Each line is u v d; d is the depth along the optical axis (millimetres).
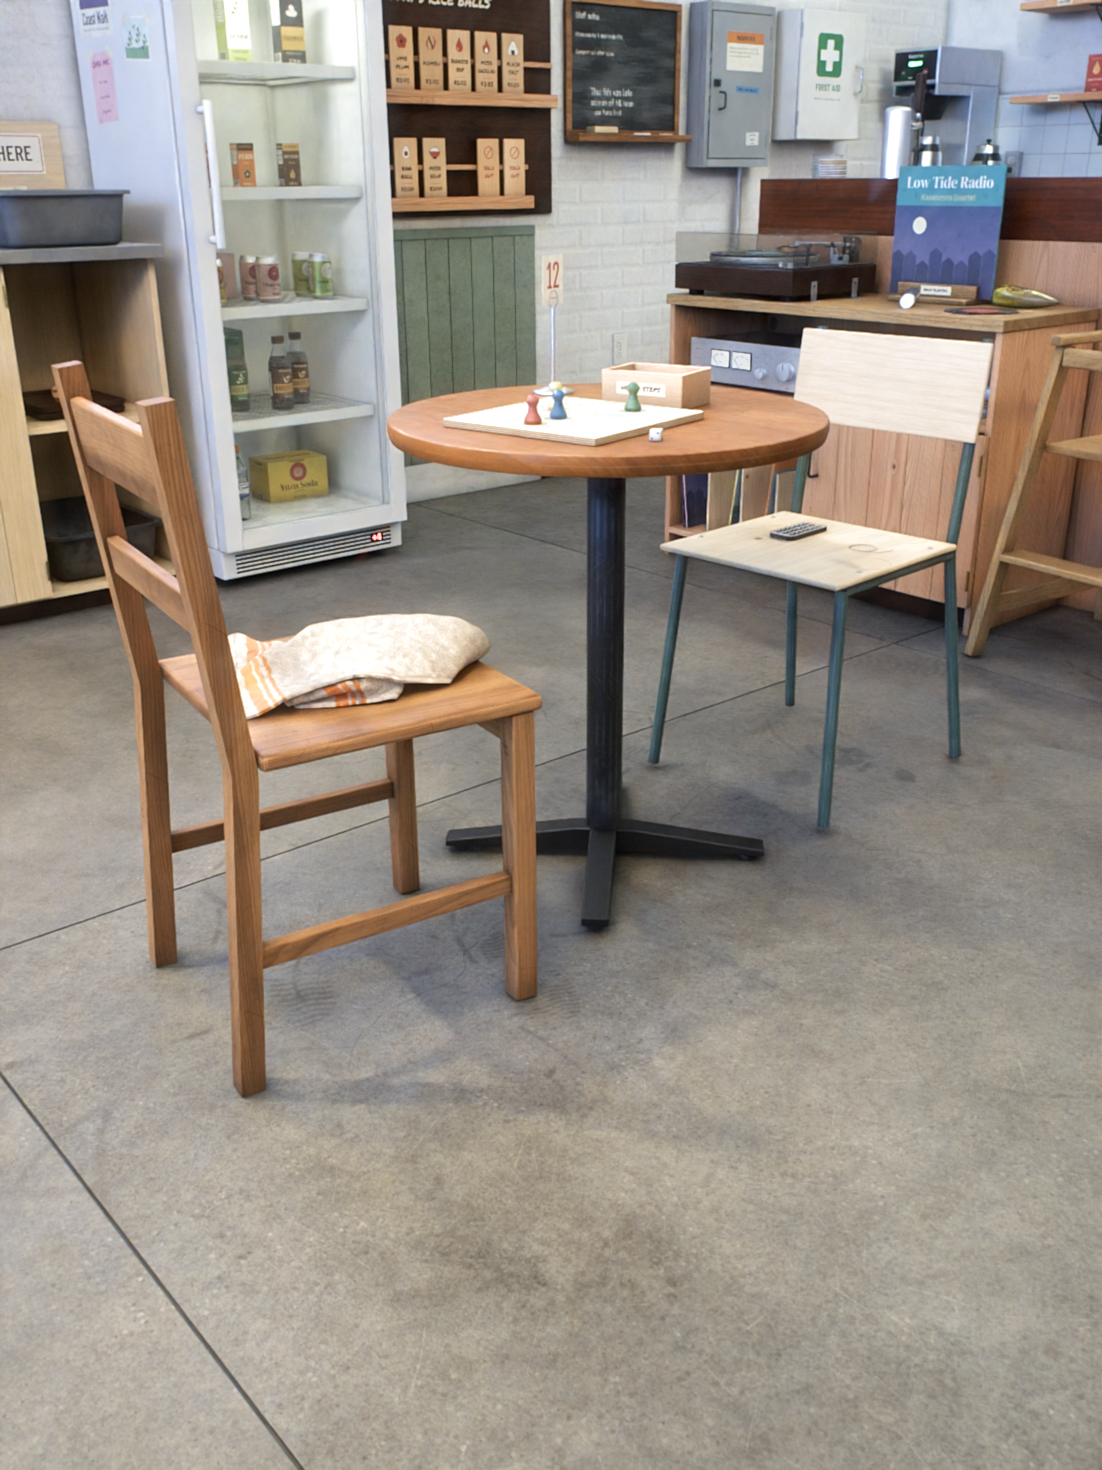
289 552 3905
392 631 1786
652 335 5342
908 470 3366
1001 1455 1221
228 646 1498
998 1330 1352
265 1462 1220
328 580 3900
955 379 2395
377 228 3750
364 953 2021
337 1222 1500
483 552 4176
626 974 1961
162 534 3805
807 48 5249
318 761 2688
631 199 5077
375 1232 1486
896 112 3761
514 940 1861
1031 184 3395
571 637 3398
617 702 2188
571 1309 1382
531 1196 1536
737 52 5075
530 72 4618
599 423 1884
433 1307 1386
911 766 2641
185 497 1419
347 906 2152
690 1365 1316
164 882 1948
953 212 3427
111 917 2126
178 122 3344
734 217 5443
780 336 3884
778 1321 1365
